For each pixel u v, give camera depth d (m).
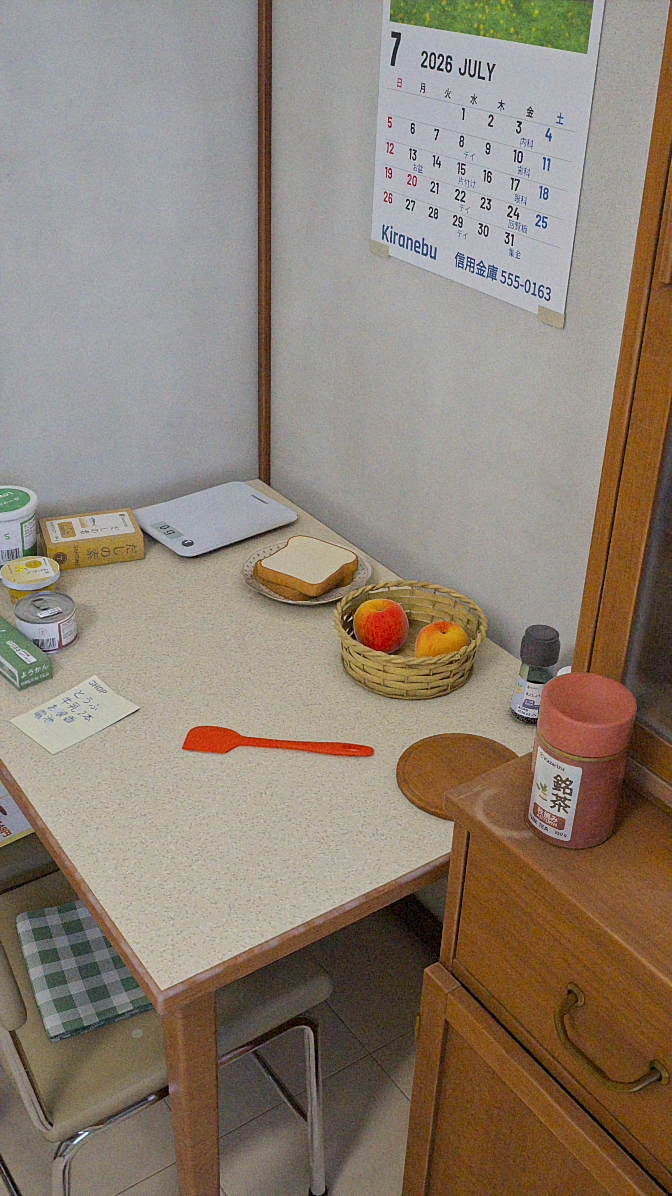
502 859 1.037
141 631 1.687
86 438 1.963
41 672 1.560
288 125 1.851
